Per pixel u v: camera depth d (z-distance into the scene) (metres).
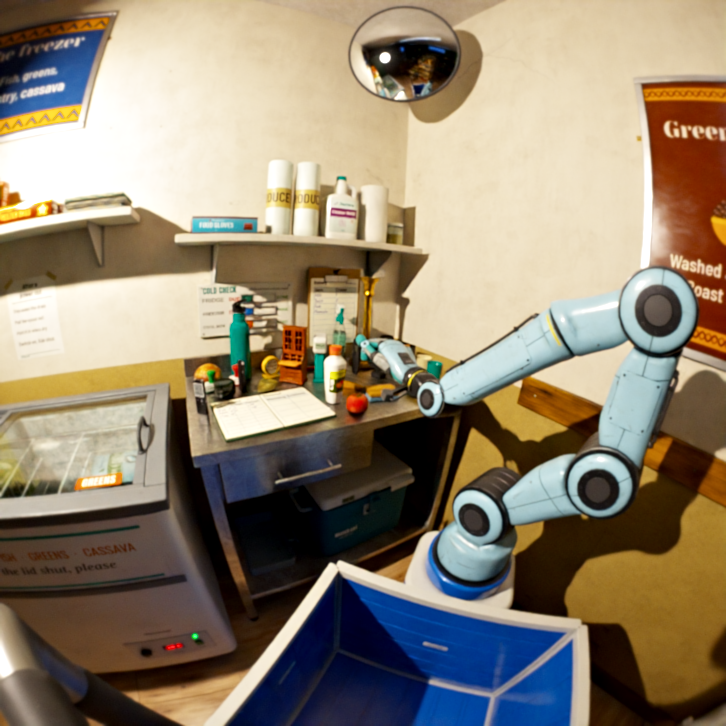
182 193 0.843
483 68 0.750
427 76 0.758
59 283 0.705
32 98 0.389
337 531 1.050
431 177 1.120
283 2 0.654
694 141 0.310
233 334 0.978
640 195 0.493
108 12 0.367
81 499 0.406
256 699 0.310
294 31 0.758
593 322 0.335
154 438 0.645
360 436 0.851
